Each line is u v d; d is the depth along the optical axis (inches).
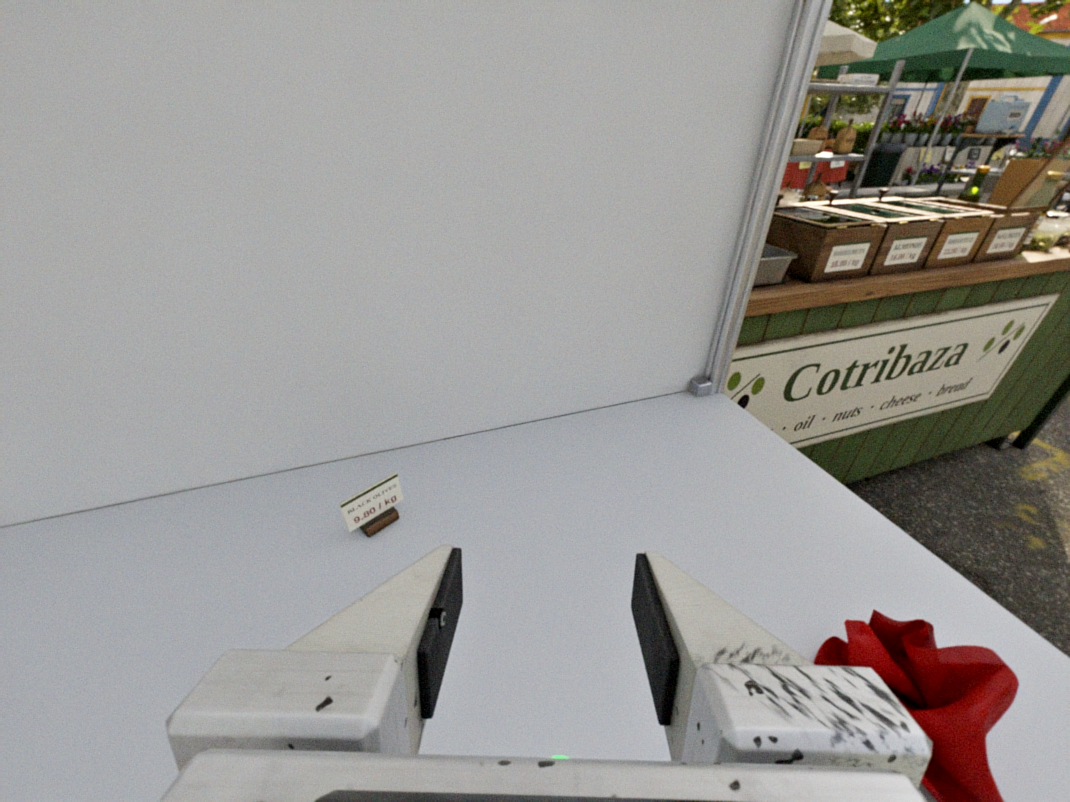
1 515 21.15
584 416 29.92
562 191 22.10
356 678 2.25
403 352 23.71
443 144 19.29
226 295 19.50
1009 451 73.11
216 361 20.78
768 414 45.16
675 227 25.35
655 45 20.08
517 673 16.07
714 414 30.32
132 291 18.28
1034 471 68.99
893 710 2.17
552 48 18.80
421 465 25.54
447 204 20.61
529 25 18.12
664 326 28.94
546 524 21.95
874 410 51.80
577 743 14.30
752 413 44.16
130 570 19.49
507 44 18.20
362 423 25.12
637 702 15.32
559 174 21.62
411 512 22.51
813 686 2.28
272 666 2.30
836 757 2.03
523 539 21.16
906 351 47.55
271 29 15.67
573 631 17.41
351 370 23.25
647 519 22.31
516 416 28.68
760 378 41.70
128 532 21.24
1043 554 55.75
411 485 24.15
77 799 13.03
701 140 23.17
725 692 2.24
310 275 20.22
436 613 3.11
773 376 42.19
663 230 25.19
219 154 16.95
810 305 38.12
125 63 14.93
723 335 29.91
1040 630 47.41
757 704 2.18
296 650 2.45
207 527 21.55
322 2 15.75
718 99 22.34
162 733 14.41
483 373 26.11
